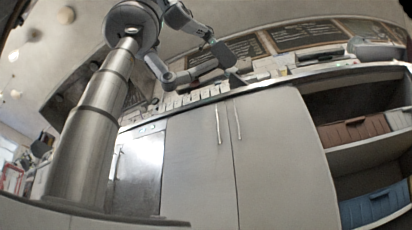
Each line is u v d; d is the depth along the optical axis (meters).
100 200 0.356
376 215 0.374
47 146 2.848
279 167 0.596
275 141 0.645
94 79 0.453
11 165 1.924
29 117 3.596
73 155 0.326
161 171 0.847
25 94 2.805
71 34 1.891
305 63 0.761
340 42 1.268
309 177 0.527
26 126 3.969
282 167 0.591
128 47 0.593
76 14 1.615
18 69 2.138
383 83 0.555
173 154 0.857
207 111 0.877
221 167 0.709
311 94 0.777
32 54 1.973
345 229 0.431
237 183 0.648
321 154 0.535
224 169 0.699
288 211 0.517
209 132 0.814
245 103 0.790
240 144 0.713
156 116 1.022
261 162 0.638
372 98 0.692
